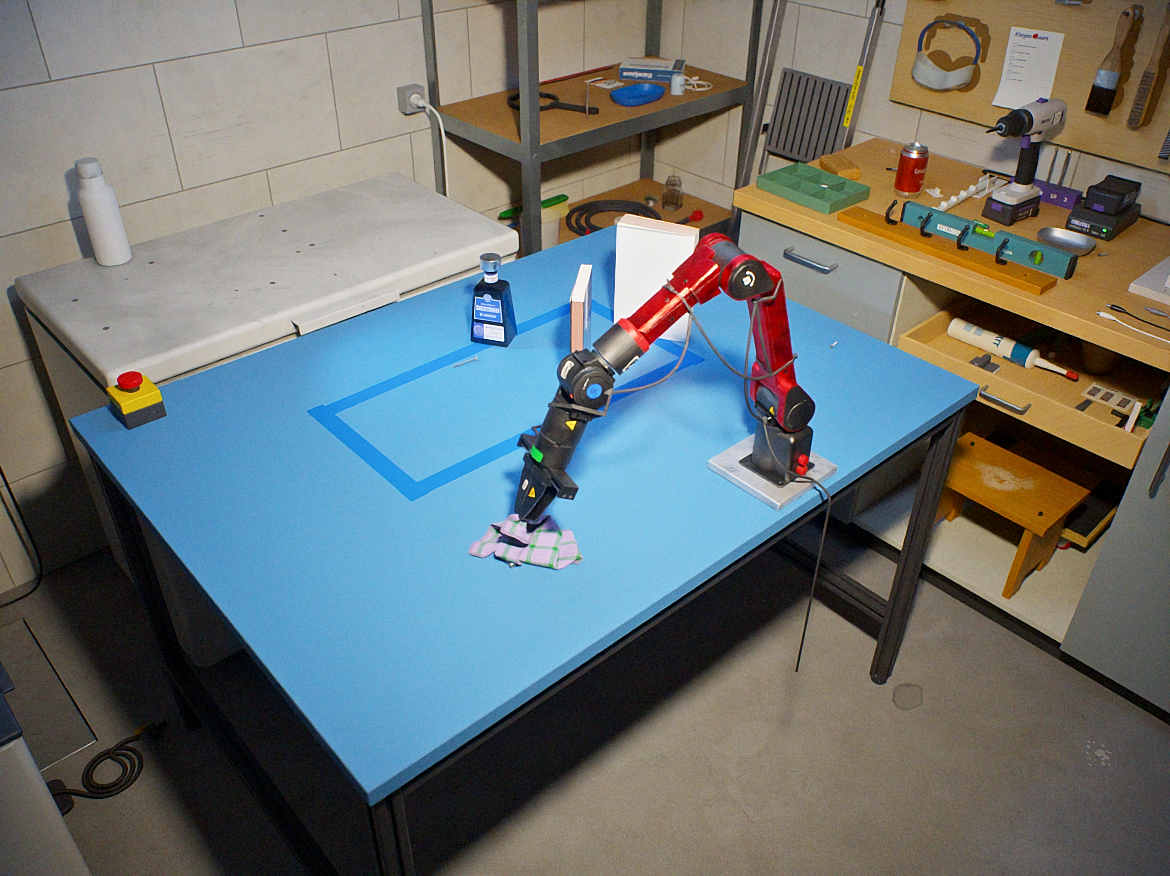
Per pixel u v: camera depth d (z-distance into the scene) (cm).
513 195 311.2
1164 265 206.3
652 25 318.4
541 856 193.9
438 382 182.6
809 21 279.0
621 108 276.0
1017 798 205.9
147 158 229.0
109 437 167.0
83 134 217.3
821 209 230.9
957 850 196.1
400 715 120.3
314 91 250.1
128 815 200.2
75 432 171.1
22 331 226.6
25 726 217.9
